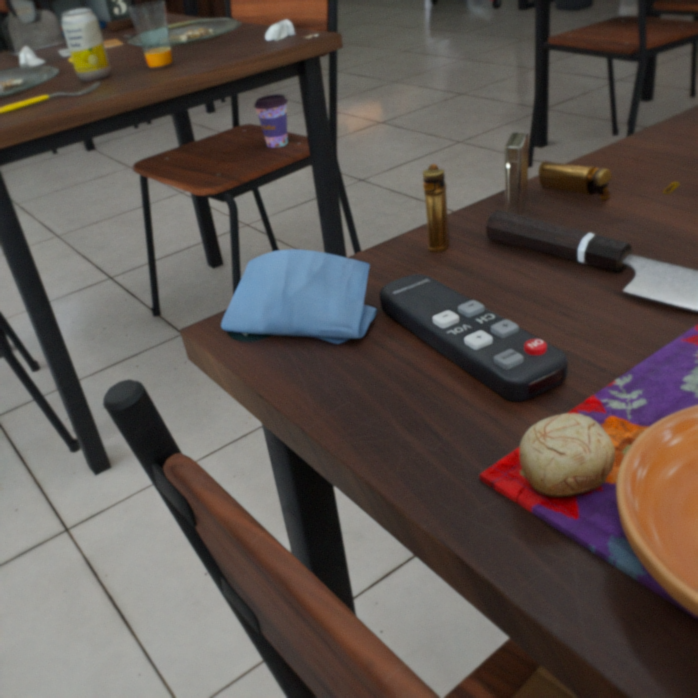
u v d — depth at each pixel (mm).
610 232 665
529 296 590
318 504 681
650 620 340
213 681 1199
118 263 2600
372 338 568
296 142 1980
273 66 1521
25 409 1916
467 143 3183
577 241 613
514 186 699
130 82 1438
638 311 553
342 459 457
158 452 396
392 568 1343
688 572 344
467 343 509
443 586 1297
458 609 1254
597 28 2641
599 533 380
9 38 1889
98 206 3103
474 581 380
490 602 375
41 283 1432
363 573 1342
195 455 1677
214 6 5926
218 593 1345
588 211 706
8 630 1335
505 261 644
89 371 2031
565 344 530
